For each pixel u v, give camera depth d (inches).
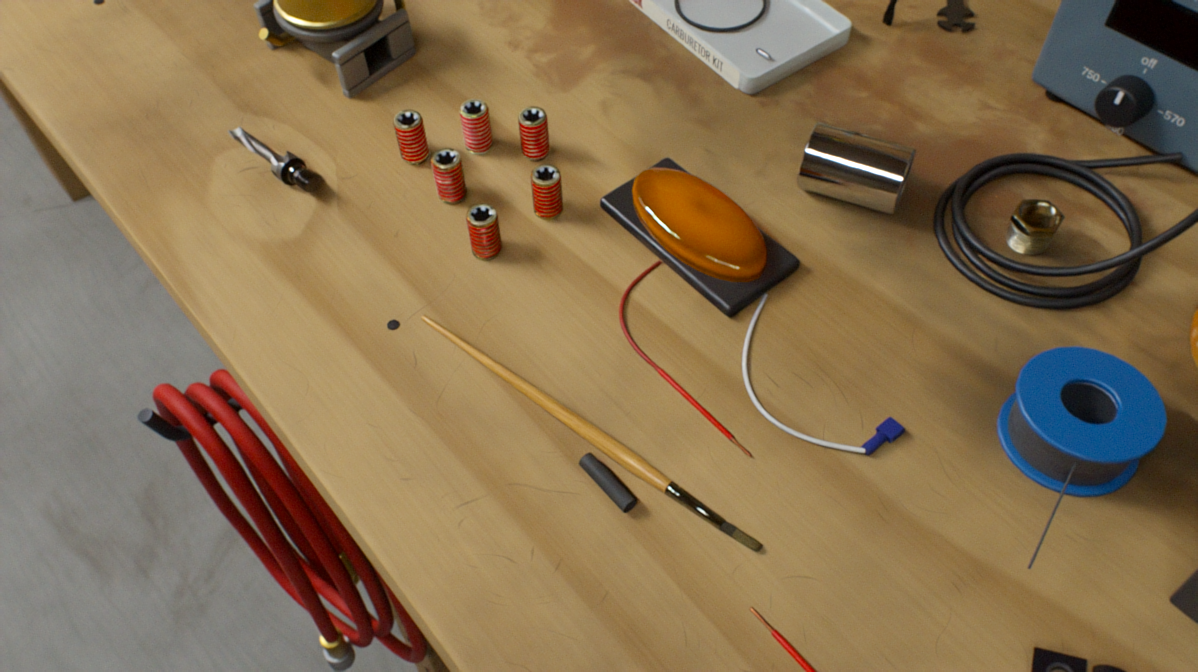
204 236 21.14
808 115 22.93
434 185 21.91
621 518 17.08
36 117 23.97
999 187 21.45
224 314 19.90
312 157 22.49
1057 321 19.37
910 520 16.97
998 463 17.58
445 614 16.16
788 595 16.23
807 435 17.98
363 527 17.10
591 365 18.98
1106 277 19.61
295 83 23.99
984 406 18.24
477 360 18.80
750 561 16.58
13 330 64.96
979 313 19.52
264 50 24.72
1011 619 15.96
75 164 22.64
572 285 20.16
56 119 23.32
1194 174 21.54
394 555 16.78
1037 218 20.43
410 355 19.21
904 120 22.79
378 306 19.94
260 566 55.00
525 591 16.35
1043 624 15.91
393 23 23.46
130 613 53.68
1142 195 21.23
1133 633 15.83
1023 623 15.92
